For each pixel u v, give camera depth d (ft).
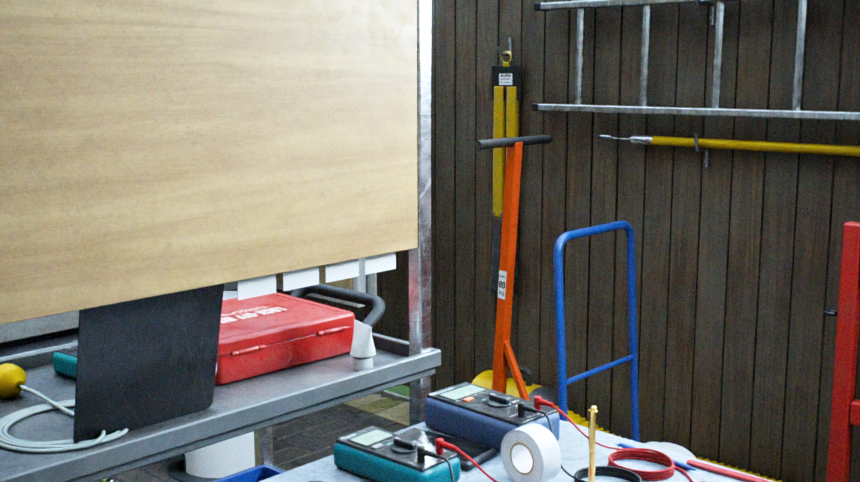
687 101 10.487
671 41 10.530
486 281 12.705
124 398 4.682
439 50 12.782
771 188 9.971
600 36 11.120
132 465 4.460
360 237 5.340
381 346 6.120
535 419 4.971
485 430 5.022
